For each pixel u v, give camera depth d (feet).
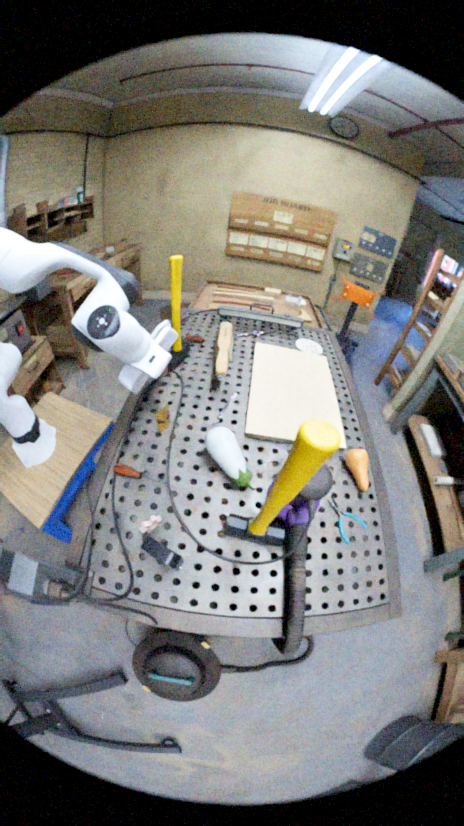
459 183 3.216
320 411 2.457
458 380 3.934
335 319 10.281
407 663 2.295
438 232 12.180
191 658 1.860
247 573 1.453
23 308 4.646
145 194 6.240
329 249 7.860
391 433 6.445
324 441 0.682
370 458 2.220
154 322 8.628
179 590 1.311
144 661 1.713
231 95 2.641
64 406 2.642
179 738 1.217
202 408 2.358
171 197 6.474
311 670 2.519
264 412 2.342
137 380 1.853
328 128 3.606
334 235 7.351
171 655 1.819
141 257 8.492
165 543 1.805
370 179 5.065
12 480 1.860
